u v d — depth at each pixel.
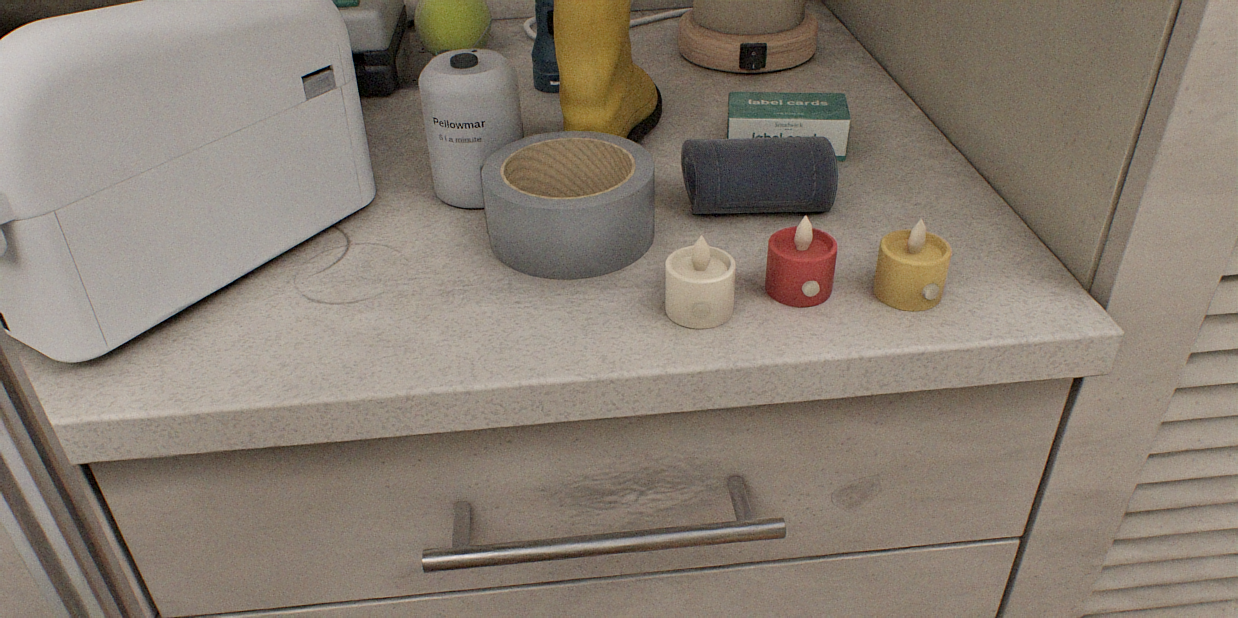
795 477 0.561
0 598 0.557
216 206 0.516
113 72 0.445
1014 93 0.585
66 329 0.468
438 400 0.470
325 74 0.553
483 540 0.567
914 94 0.737
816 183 0.571
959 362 0.488
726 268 0.500
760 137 0.649
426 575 0.580
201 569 0.558
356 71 0.747
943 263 0.493
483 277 0.549
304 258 0.572
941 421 0.546
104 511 0.528
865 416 0.538
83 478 0.510
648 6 0.932
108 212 0.464
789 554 0.600
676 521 0.573
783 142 0.581
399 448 0.519
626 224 0.537
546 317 0.514
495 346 0.494
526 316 0.515
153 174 0.478
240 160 0.520
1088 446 0.570
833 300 0.518
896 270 0.498
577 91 0.597
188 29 0.473
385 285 0.545
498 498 0.548
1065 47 0.525
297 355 0.493
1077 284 0.523
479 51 0.602
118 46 0.445
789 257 0.500
